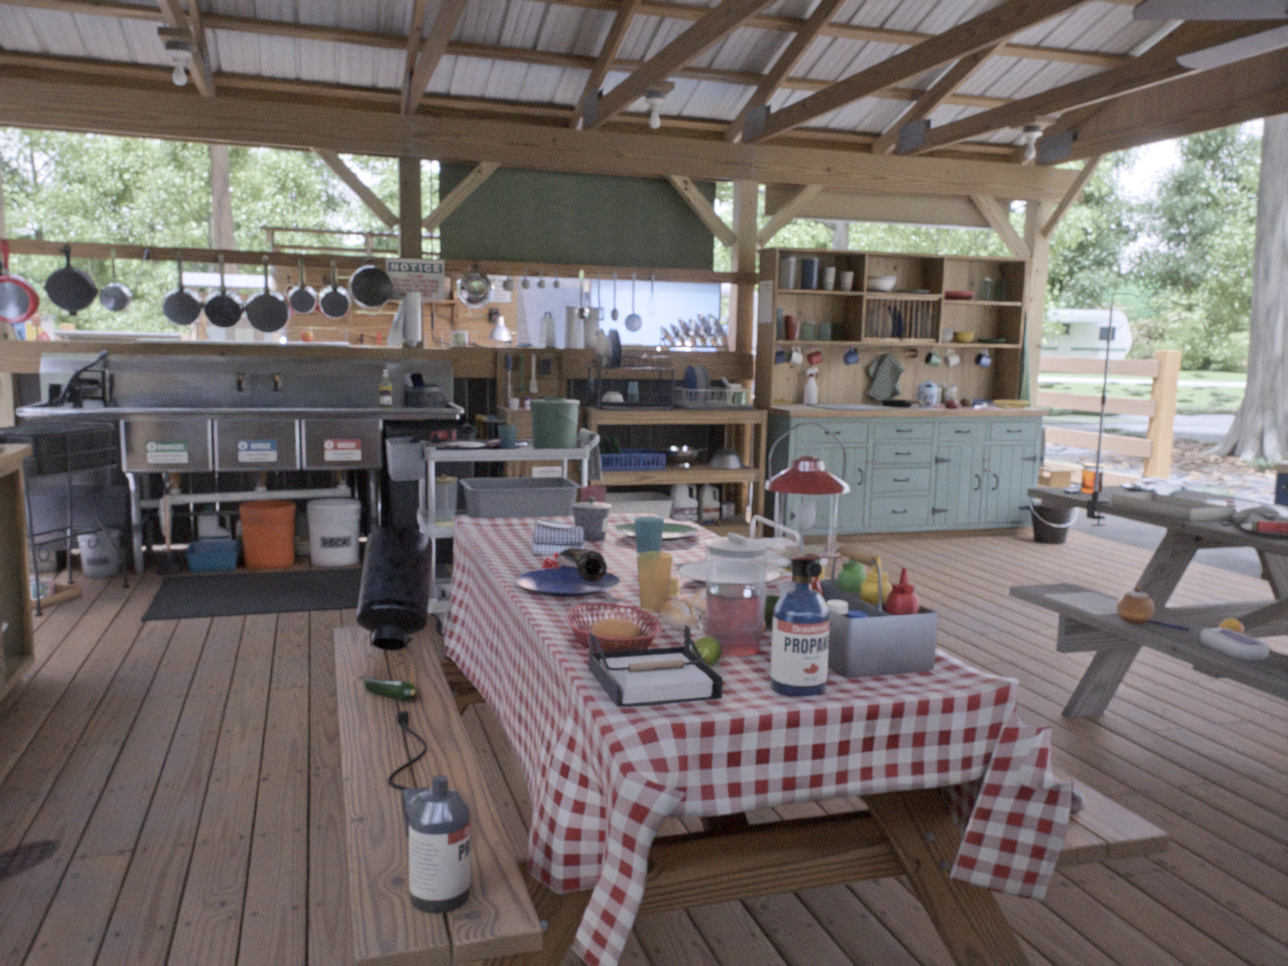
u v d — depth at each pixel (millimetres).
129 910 2493
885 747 1802
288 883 2619
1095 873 2757
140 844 2805
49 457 4927
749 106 7104
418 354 6622
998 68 7070
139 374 6111
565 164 6732
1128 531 7789
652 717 1694
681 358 7159
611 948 1656
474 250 6854
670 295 9024
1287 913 2598
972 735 1842
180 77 4803
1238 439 12651
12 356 5953
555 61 6498
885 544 7089
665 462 7398
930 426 7141
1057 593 3949
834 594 2163
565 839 1824
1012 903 2598
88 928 2420
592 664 1900
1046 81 7293
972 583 6002
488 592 2814
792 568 1830
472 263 6643
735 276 7193
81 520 5812
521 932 1648
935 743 1823
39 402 5860
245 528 5968
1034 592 3956
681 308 9070
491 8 6006
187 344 6212
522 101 6996
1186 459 12230
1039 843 1895
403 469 4587
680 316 9078
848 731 1762
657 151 6902
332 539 6062
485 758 3394
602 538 3175
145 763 3317
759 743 1713
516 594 2444
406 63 6333
